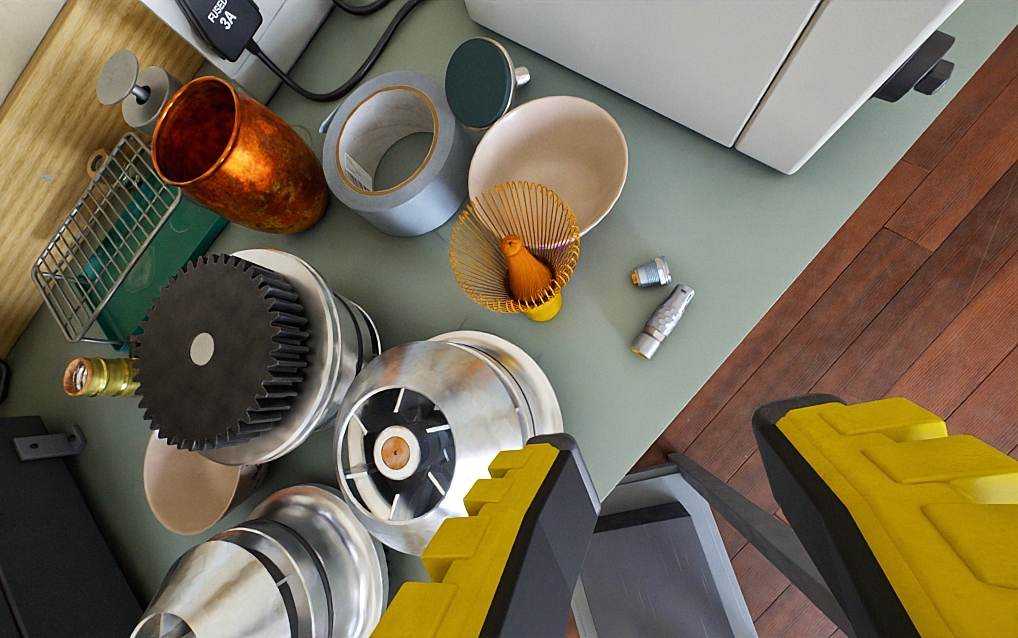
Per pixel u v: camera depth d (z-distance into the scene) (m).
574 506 0.074
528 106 0.222
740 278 0.220
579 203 0.246
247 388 0.171
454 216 0.281
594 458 0.230
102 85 0.250
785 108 0.181
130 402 0.356
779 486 0.059
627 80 0.235
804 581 0.375
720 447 0.979
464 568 0.055
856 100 0.158
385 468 0.147
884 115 0.210
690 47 0.188
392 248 0.293
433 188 0.243
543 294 0.197
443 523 0.068
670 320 0.215
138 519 0.333
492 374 0.162
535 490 0.069
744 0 0.155
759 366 0.978
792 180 0.219
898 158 0.205
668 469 0.885
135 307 0.369
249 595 0.175
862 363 0.916
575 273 0.249
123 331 0.369
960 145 0.917
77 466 0.365
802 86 0.168
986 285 0.868
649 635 0.757
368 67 0.321
